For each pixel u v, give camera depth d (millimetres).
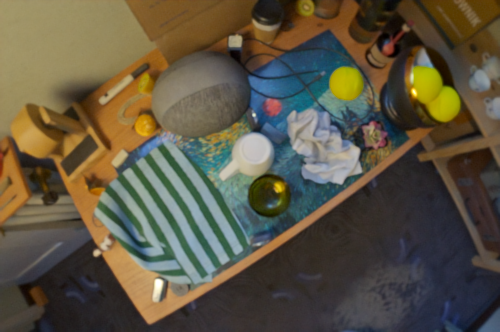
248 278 1264
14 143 543
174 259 529
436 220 1286
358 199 1299
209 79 448
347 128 565
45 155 429
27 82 430
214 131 532
